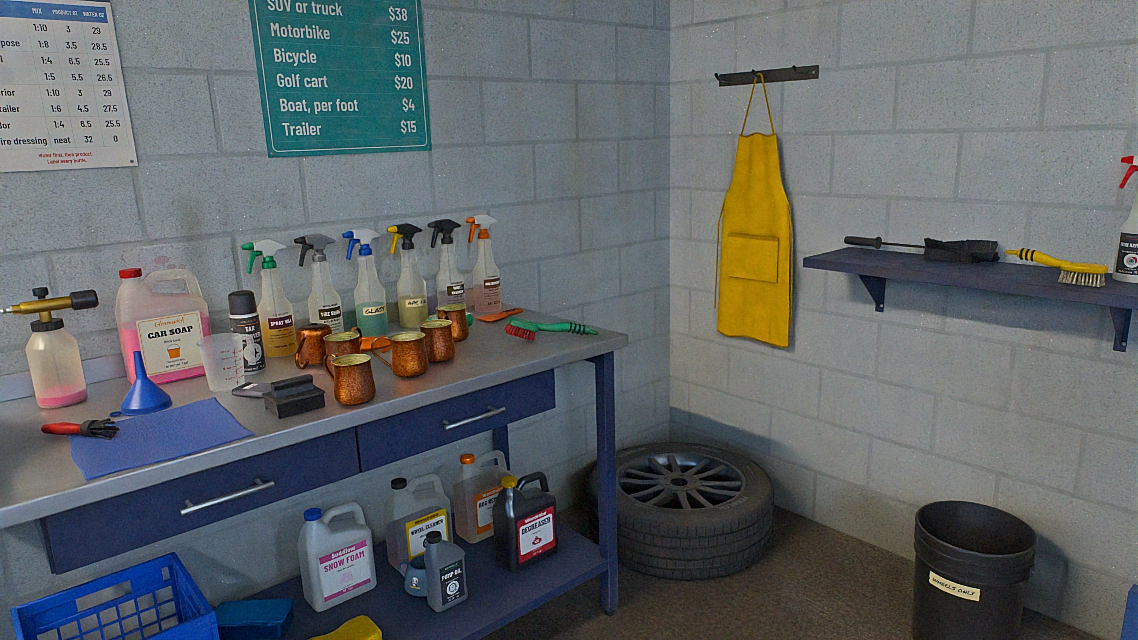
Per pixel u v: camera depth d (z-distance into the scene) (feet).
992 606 6.369
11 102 5.274
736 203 9.008
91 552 4.275
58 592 5.489
